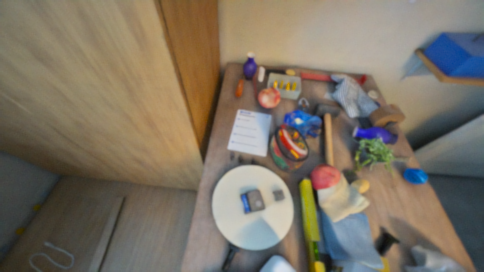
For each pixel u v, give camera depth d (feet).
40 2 0.995
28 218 3.811
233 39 2.876
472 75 2.248
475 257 3.679
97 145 2.539
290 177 1.937
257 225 1.600
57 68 1.393
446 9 2.256
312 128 2.325
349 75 3.000
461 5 2.207
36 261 3.434
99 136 2.295
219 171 1.956
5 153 3.324
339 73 3.024
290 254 1.537
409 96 3.425
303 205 1.705
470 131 3.173
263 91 2.364
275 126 2.335
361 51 2.811
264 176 1.867
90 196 4.149
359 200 1.709
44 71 1.436
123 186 4.302
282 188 1.799
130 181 3.985
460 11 2.257
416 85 3.209
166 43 1.118
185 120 1.789
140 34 1.086
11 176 3.449
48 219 3.853
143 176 3.556
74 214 3.922
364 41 2.682
